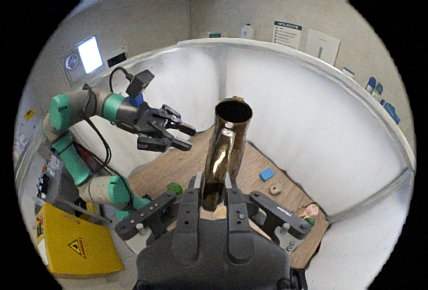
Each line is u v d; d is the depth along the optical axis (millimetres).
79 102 105
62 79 515
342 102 260
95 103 150
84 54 617
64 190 723
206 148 875
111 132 500
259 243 52
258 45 194
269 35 774
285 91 470
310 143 499
